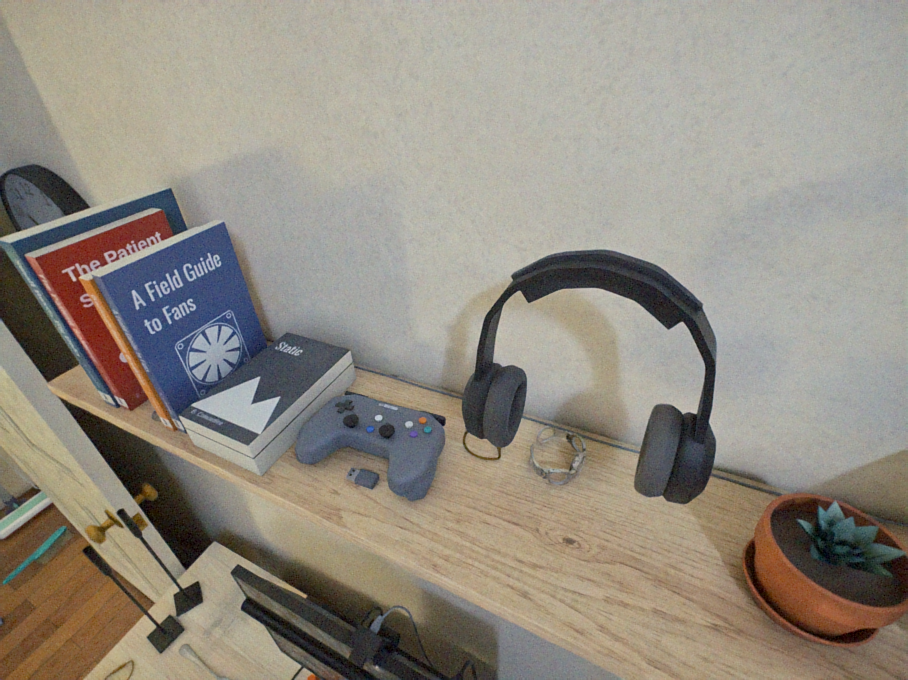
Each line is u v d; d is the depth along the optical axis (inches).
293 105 18.09
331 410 20.20
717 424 16.99
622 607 14.12
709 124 12.22
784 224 12.65
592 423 19.79
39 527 87.03
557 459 18.94
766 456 16.76
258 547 54.58
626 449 19.03
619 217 14.61
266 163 20.44
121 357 22.21
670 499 12.79
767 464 16.92
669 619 13.75
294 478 19.07
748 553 14.60
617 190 14.20
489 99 14.50
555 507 17.12
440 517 17.11
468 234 17.55
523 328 18.76
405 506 17.60
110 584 76.81
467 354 21.05
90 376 22.69
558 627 13.78
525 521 16.73
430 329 21.29
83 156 26.92
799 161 11.77
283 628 25.76
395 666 24.55
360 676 23.58
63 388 25.28
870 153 11.06
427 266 19.34
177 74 20.04
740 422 16.51
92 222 20.61
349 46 15.71
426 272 19.55
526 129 14.47
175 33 18.88
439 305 20.22
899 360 13.14
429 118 15.77
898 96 10.34
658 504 16.93
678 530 16.04
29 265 18.90
